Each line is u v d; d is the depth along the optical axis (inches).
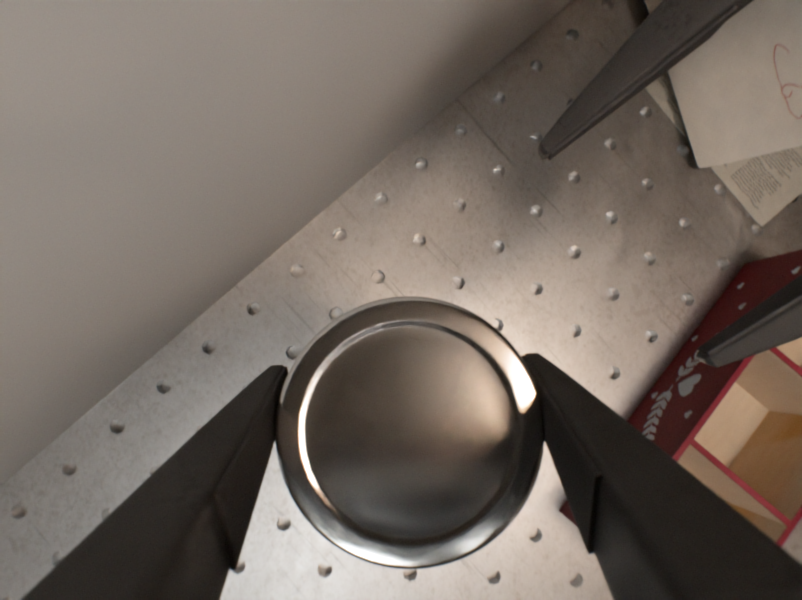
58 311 10.62
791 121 20.18
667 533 3.08
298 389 5.20
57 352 12.10
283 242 18.18
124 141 7.95
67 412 15.92
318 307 18.24
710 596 2.63
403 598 17.32
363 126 14.82
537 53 19.87
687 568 2.82
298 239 18.46
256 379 5.68
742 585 2.69
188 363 17.74
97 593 2.84
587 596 17.70
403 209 18.83
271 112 10.47
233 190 12.05
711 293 19.22
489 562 17.62
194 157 9.73
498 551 17.68
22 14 5.30
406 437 5.17
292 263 18.35
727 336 5.96
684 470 3.69
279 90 10.02
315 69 10.37
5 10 5.15
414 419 5.18
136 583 2.90
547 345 18.60
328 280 18.37
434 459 5.15
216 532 3.76
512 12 16.21
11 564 16.67
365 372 5.22
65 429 17.11
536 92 19.68
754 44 20.45
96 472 17.15
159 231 11.03
